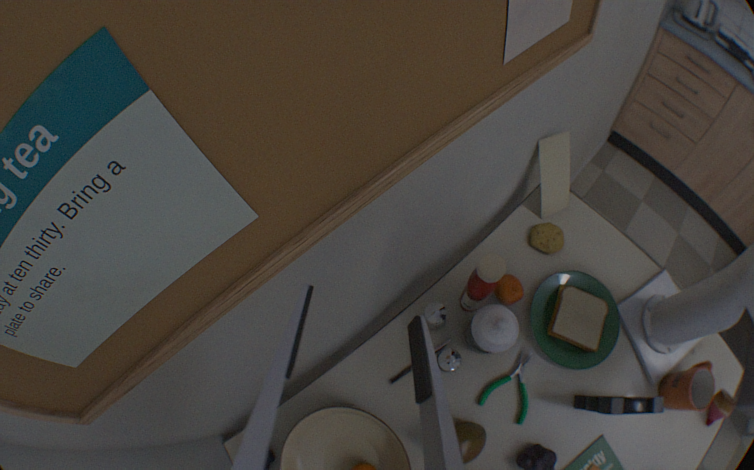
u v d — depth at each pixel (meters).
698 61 0.636
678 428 0.266
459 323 0.493
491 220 0.633
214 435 0.482
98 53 0.063
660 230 1.099
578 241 0.513
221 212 0.148
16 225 0.068
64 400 0.136
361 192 0.213
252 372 0.361
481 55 0.194
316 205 0.198
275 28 0.101
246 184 0.148
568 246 0.513
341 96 0.148
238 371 0.330
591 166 1.393
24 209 0.069
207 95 0.103
